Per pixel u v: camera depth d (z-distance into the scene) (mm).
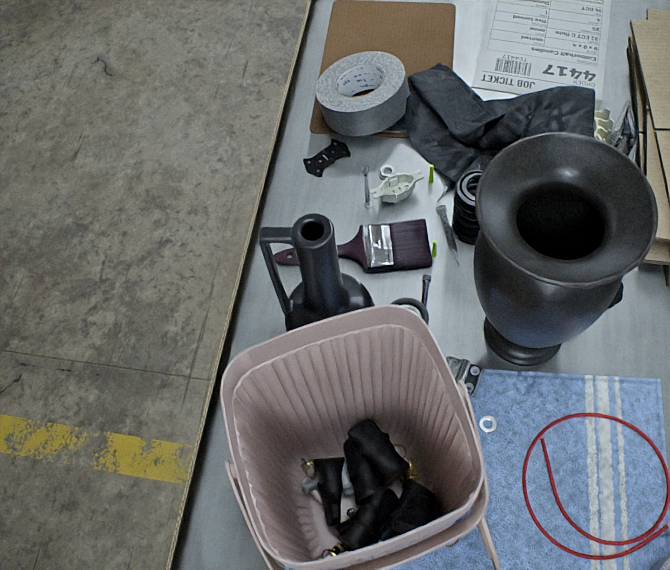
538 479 876
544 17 1251
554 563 828
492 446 900
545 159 755
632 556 824
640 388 920
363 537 785
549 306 740
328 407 827
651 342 953
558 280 675
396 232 1045
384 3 1295
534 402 923
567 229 872
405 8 1284
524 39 1228
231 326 1013
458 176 1085
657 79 1077
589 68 1187
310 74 1229
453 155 1111
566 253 897
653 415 901
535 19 1250
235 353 993
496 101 1158
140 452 1821
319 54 1250
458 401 624
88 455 1827
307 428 855
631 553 825
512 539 845
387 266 1024
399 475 850
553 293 730
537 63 1200
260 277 1047
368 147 1144
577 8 1256
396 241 1038
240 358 657
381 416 890
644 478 865
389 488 809
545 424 908
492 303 795
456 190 976
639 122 1085
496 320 823
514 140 1087
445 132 1139
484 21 1259
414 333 691
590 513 852
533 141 754
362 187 1108
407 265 1024
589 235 852
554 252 908
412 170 1116
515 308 764
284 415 794
